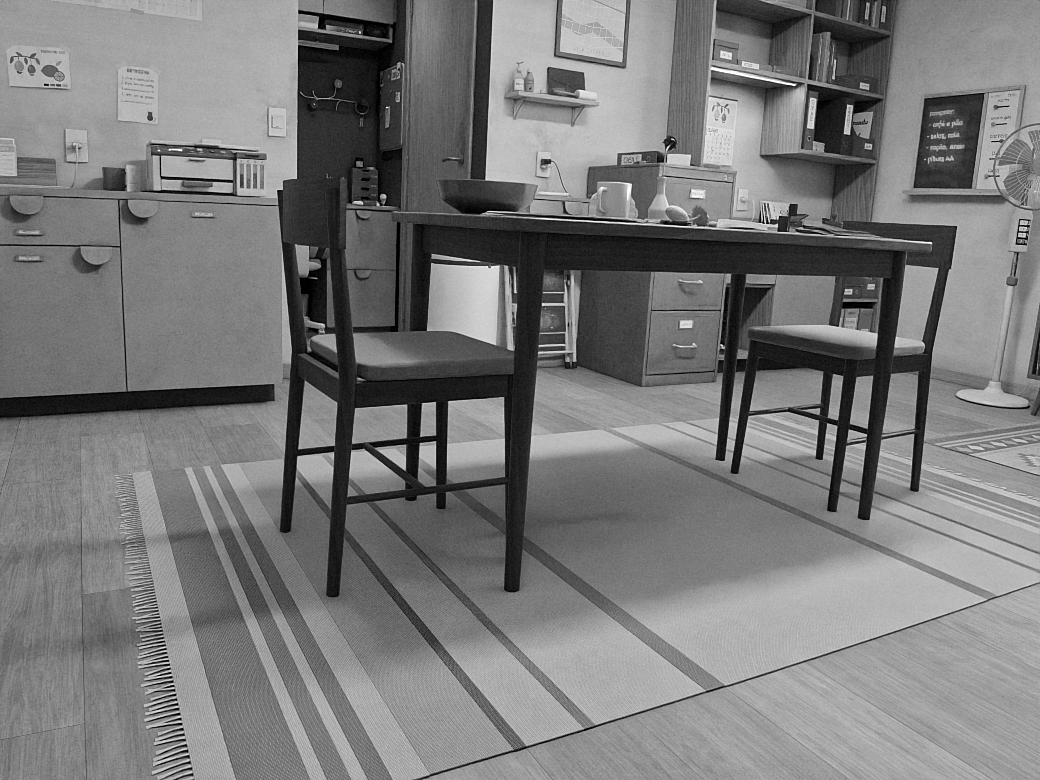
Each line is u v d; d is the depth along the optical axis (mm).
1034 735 1221
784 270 1826
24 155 2932
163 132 3144
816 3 4592
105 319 2742
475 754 1126
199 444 2531
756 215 4711
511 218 1440
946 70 4289
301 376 1763
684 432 2986
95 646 1344
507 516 1613
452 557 1785
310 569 1685
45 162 2940
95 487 2097
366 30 4767
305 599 1553
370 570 1697
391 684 1286
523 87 3750
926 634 1539
